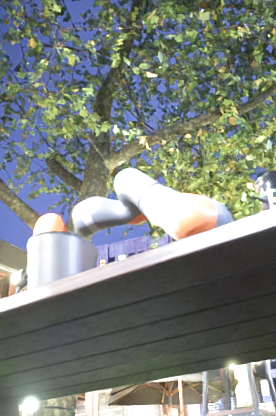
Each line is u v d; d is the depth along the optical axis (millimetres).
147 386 8172
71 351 1291
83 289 921
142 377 1590
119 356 1352
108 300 975
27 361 1365
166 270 858
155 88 9403
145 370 1507
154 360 1403
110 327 1126
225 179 6800
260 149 6667
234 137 6595
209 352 1347
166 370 1516
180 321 1105
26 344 1221
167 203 1512
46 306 993
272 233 751
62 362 1393
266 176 1253
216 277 893
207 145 7100
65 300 967
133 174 1780
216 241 784
